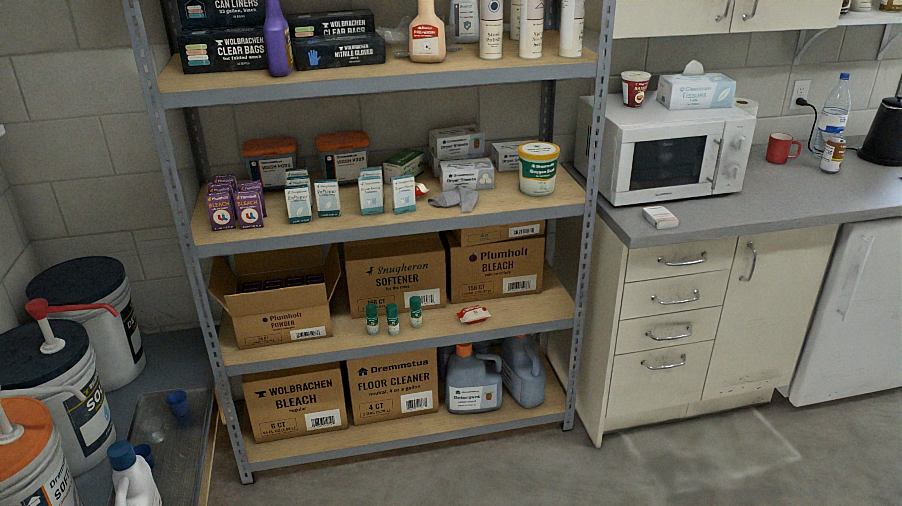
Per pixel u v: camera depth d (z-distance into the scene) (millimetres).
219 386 2053
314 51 1731
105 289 1974
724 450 2386
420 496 2232
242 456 2213
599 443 2394
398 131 2245
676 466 2326
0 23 1833
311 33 1893
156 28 1929
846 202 2109
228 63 1746
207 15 1803
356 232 1895
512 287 2314
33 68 1909
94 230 2188
